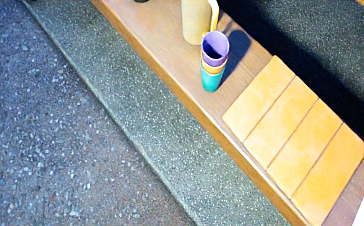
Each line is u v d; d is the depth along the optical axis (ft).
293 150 2.830
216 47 2.911
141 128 4.785
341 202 2.704
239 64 3.267
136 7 3.575
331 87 5.064
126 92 5.034
